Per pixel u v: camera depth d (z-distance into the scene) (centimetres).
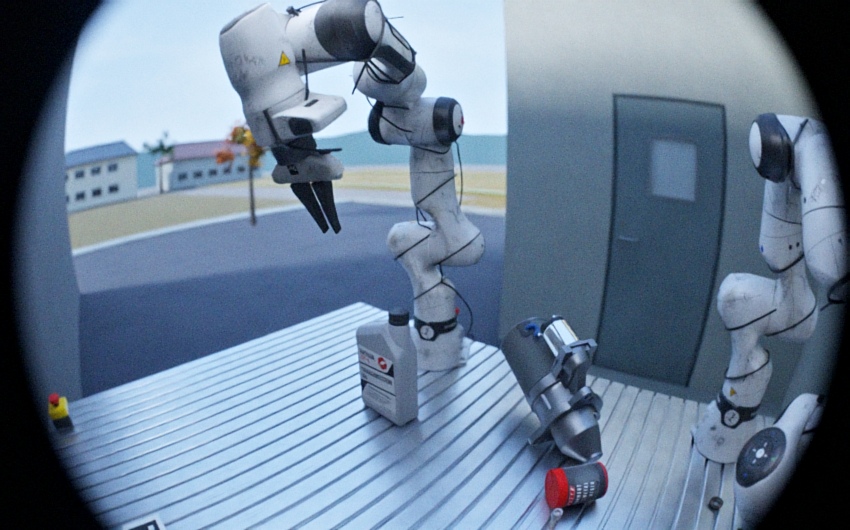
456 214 93.2
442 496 58.9
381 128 79.8
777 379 170.8
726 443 53.3
